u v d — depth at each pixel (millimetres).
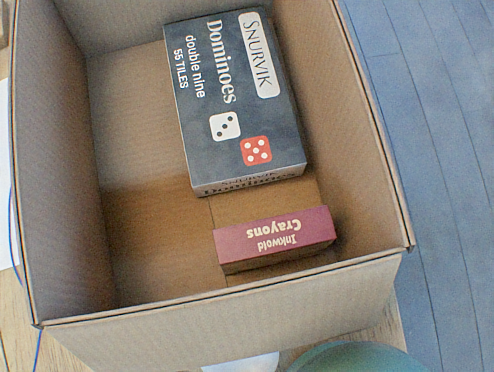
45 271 320
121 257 520
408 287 1340
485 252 1363
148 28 555
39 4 401
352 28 1544
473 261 1356
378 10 1565
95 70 576
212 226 529
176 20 553
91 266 439
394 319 509
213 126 505
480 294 1332
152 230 528
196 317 305
